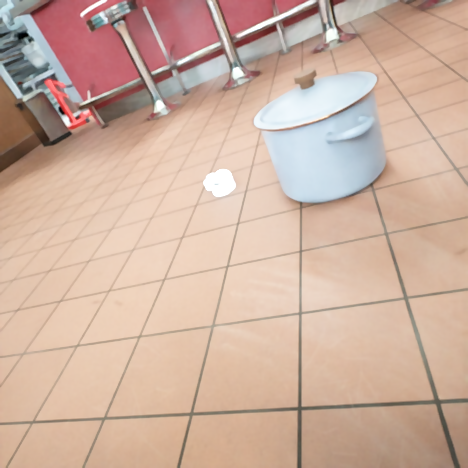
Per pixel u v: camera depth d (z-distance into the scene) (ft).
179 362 1.906
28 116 10.186
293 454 1.329
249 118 4.891
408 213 2.120
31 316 2.932
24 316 2.979
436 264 1.751
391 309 1.651
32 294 3.245
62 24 8.458
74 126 11.489
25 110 10.032
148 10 7.994
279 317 1.879
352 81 2.290
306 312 1.834
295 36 7.898
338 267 1.996
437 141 2.608
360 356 1.529
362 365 1.494
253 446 1.409
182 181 4.002
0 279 3.836
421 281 1.707
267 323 1.879
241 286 2.194
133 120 8.418
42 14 8.395
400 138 2.852
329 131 2.199
